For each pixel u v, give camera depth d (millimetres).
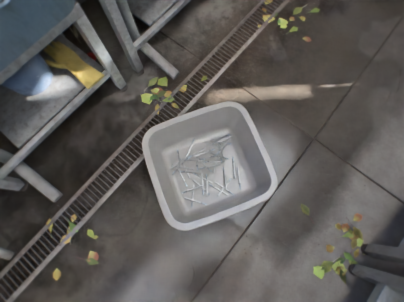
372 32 1240
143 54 1219
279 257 955
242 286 929
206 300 917
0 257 968
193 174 1025
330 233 976
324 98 1140
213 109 919
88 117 1130
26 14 599
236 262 952
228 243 972
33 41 657
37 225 999
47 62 982
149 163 865
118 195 1030
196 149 1054
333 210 1001
